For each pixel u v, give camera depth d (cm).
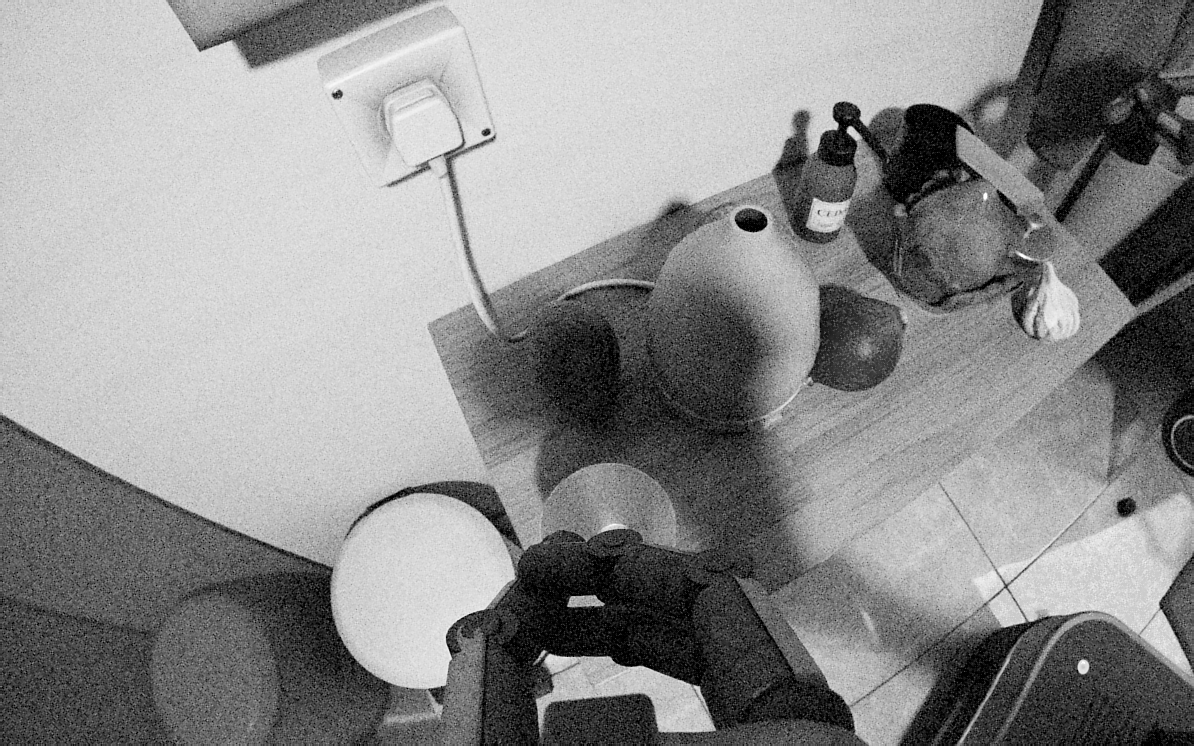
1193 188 84.8
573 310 42.2
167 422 43.0
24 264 24.8
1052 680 60.6
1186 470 41.6
